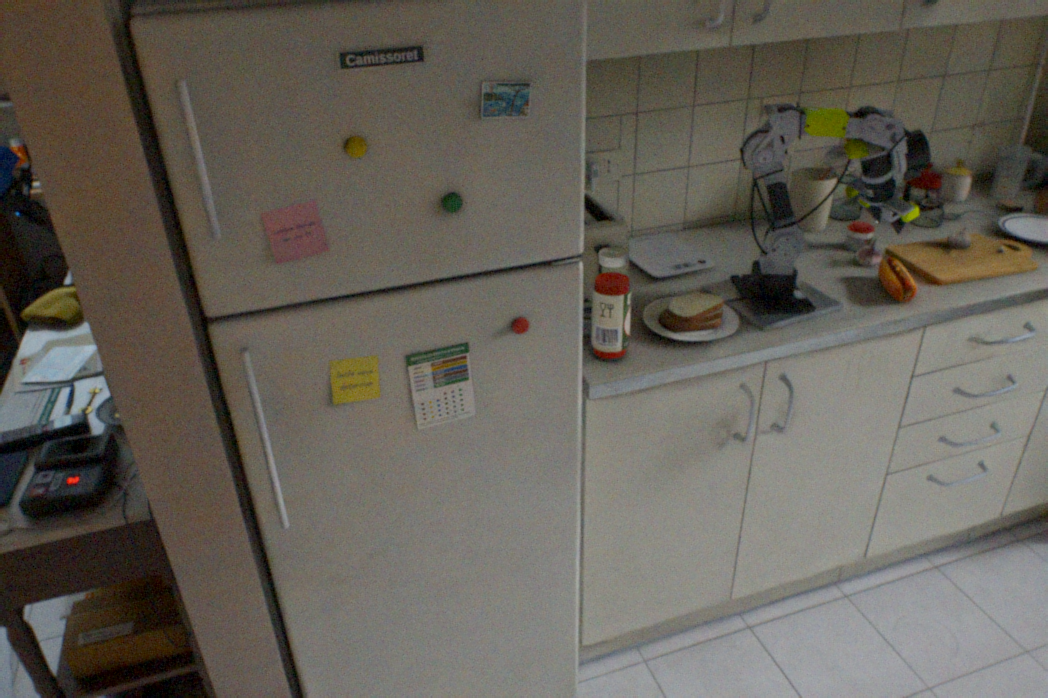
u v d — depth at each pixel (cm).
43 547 135.8
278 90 103.7
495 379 136.8
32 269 323.7
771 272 167.3
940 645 202.8
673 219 208.8
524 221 124.3
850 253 194.5
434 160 114.9
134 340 113.2
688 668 199.0
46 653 208.5
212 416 122.8
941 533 214.7
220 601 140.3
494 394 138.3
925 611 212.1
